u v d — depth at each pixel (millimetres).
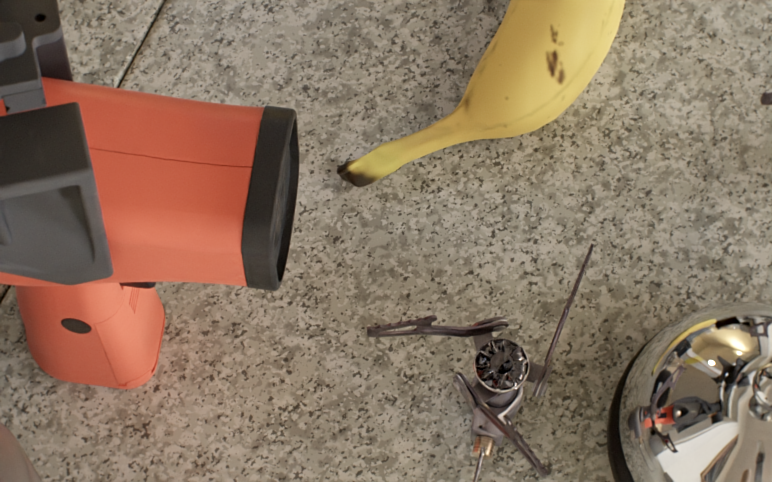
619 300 664
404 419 649
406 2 705
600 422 649
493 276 667
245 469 643
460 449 646
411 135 674
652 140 685
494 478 642
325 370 655
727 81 694
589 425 649
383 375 655
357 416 650
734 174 681
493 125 668
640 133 686
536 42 666
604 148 684
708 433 600
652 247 671
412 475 643
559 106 671
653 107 690
